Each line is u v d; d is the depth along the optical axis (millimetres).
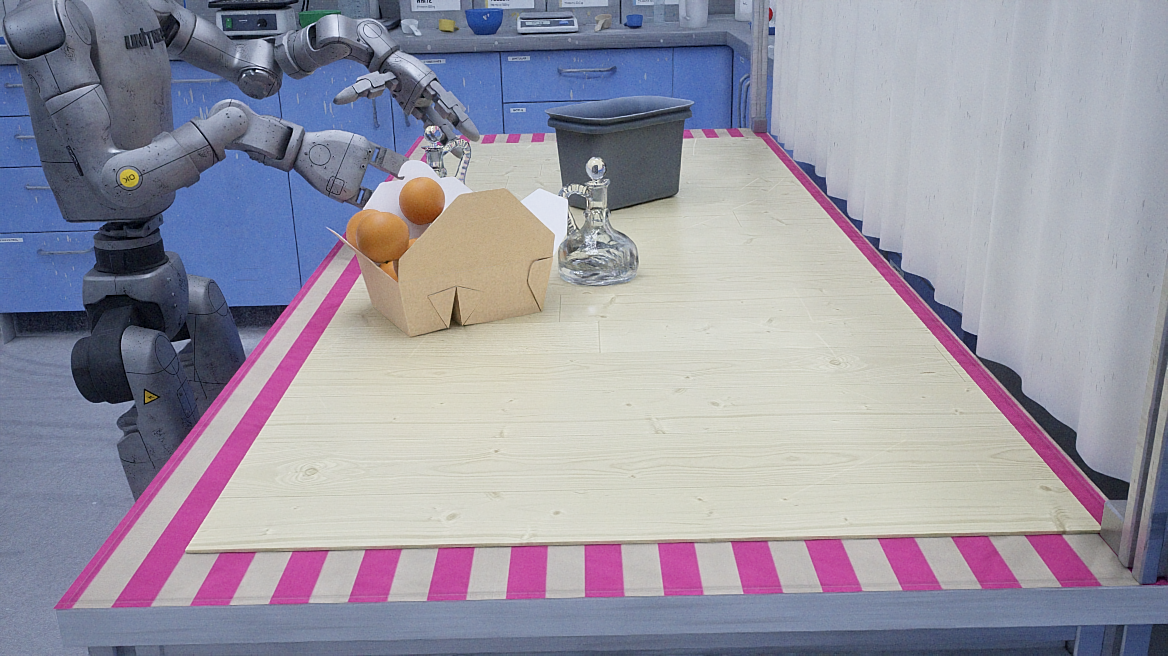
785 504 783
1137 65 748
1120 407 798
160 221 1527
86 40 1282
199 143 1325
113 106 1357
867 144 1497
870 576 700
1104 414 810
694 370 1024
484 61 3203
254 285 3426
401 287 1097
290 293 3436
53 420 2918
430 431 913
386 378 1024
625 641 709
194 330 1629
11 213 3339
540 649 711
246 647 710
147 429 1429
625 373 1021
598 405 954
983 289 1031
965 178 1131
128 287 1465
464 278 1127
